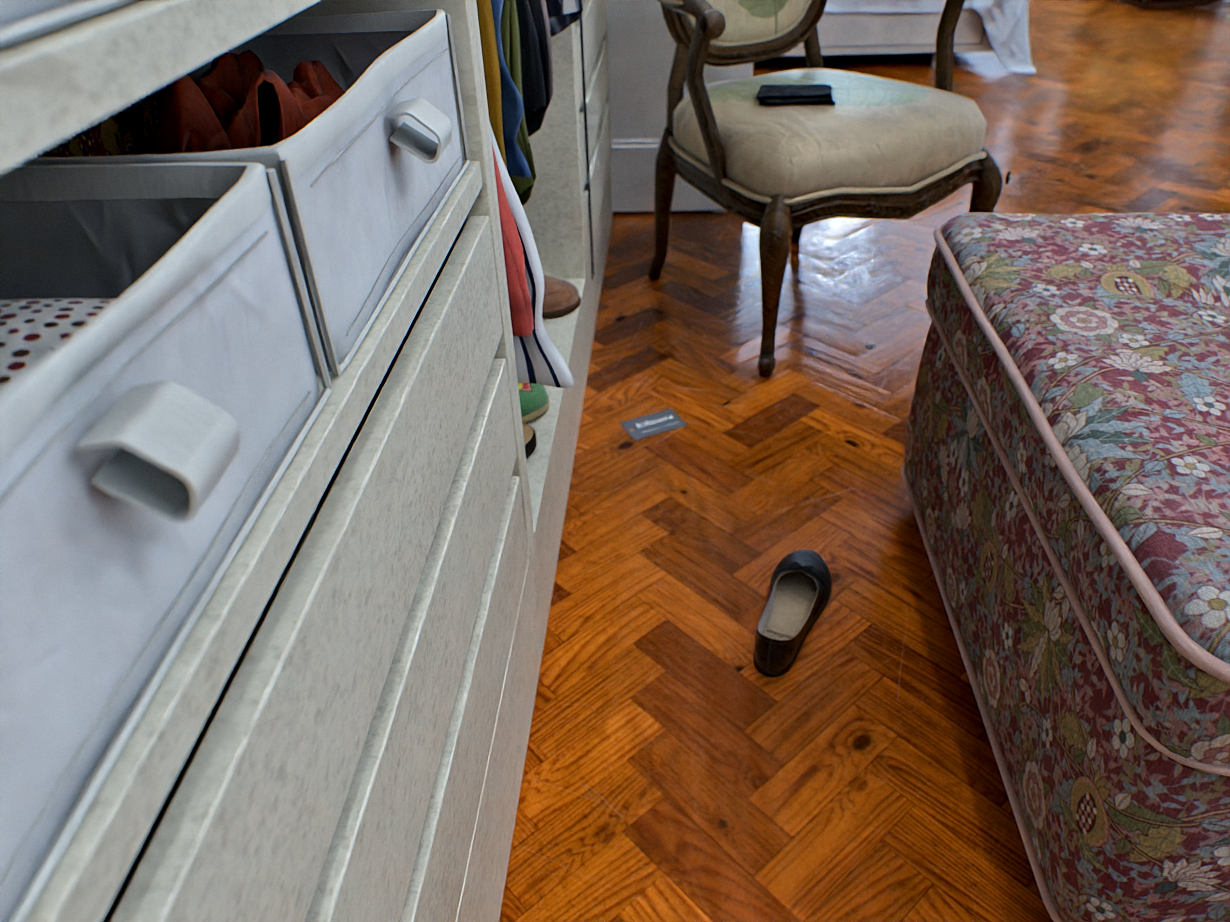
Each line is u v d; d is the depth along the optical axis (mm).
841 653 1133
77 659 271
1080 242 1036
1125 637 649
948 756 1006
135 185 398
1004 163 2605
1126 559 648
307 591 413
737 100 1658
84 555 275
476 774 757
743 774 997
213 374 354
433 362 612
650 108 2228
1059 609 791
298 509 401
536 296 1015
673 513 1368
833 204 1508
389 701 540
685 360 1744
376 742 516
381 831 510
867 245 2162
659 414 1590
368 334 514
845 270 2051
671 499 1396
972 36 3453
